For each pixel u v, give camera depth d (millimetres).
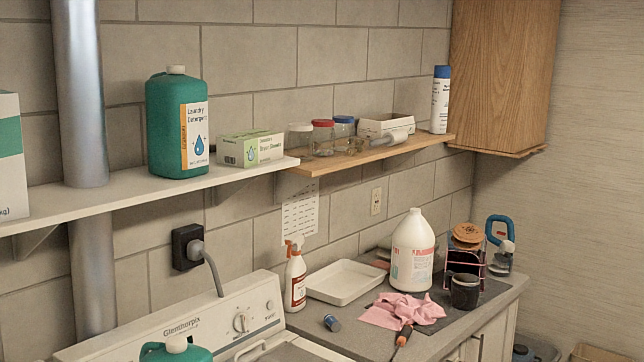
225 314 1716
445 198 3079
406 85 2595
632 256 2867
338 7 2149
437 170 2957
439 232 3096
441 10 2711
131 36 1535
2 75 1310
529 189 3122
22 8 1318
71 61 1331
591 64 2830
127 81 1549
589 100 2864
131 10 1522
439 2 2685
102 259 1464
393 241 2193
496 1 2651
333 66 2187
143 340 1513
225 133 1841
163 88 1449
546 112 2951
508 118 2710
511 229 2572
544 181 3066
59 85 1354
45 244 1456
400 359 1766
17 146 1153
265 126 1970
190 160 1500
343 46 2211
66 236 1495
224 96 1811
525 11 2581
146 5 1552
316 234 2288
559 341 3165
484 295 2191
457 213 3222
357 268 2360
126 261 1645
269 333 1849
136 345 1497
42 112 1393
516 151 2737
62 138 1390
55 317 1511
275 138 1720
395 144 2190
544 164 3050
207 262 1878
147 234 1683
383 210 2633
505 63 2674
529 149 2845
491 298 2169
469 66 2781
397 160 2522
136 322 1561
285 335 1871
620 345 2974
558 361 3030
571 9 2842
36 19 1345
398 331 1926
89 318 1485
